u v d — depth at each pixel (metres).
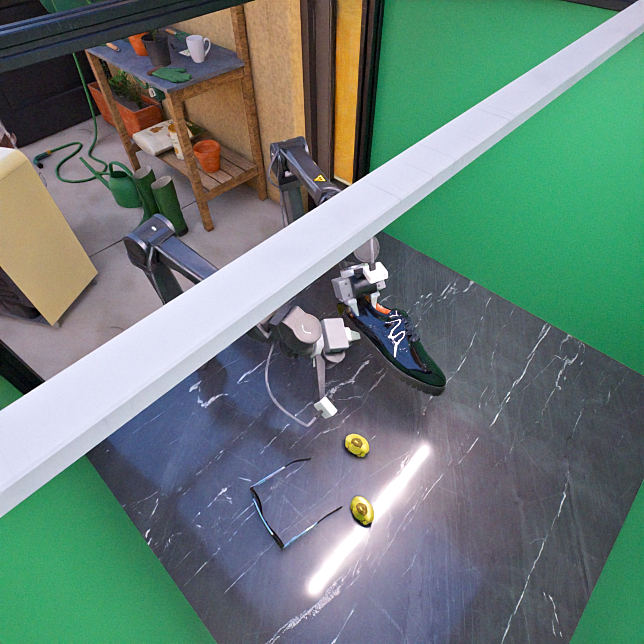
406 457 0.943
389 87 1.102
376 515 0.867
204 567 0.811
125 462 0.944
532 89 0.368
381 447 0.959
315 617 0.758
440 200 1.200
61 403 0.177
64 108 3.371
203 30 2.288
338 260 0.250
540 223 1.028
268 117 2.324
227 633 0.745
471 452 0.949
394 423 0.996
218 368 1.100
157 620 0.534
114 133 3.407
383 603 0.771
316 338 0.737
